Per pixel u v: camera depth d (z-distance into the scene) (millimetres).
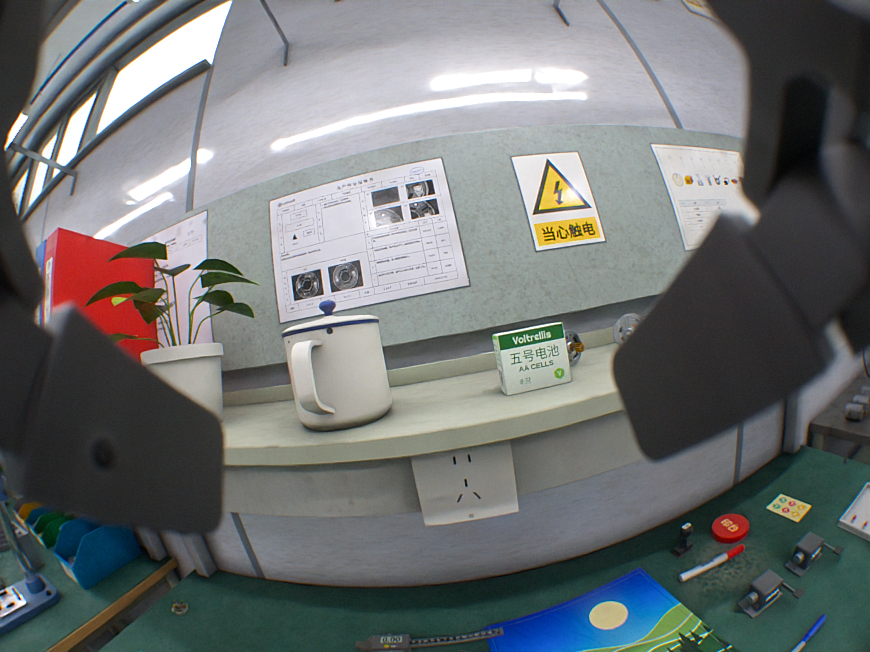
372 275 471
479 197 470
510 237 464
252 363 476
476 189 471
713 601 217
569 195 461
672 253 447
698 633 179
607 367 291
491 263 463
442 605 419
